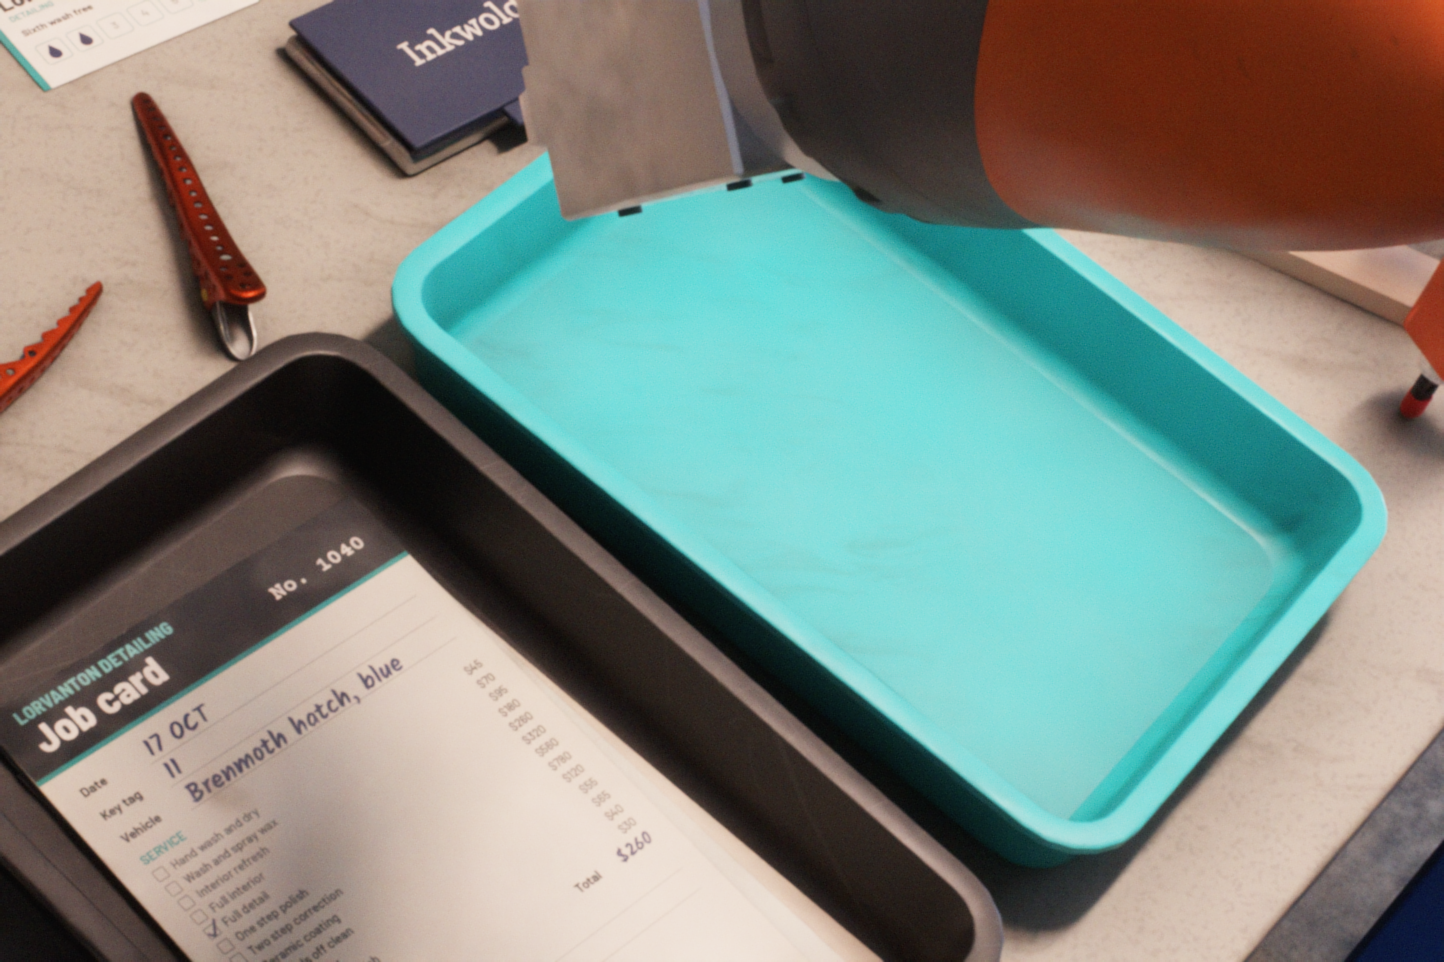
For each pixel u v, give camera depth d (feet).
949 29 1.893
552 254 3.369
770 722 2.929
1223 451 3.398
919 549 3.265
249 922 2.779
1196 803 3.168
